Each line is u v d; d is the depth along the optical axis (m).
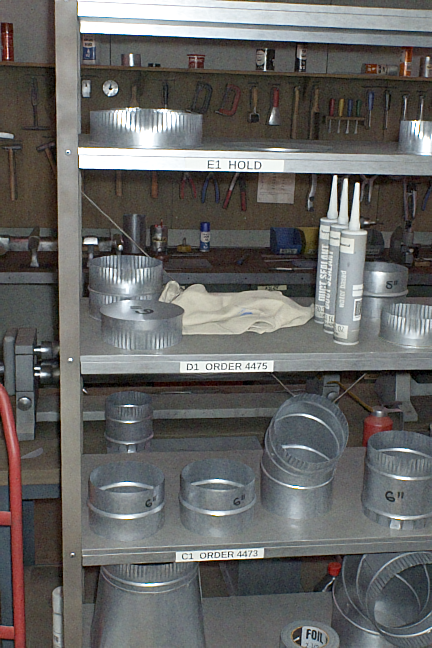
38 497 2.220
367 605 1.804
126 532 1.647
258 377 2.484
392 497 1.721
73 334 1.504
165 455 2.046
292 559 2.725
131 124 1.464
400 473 1.705
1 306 4.992
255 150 1.501
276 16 1.417
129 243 4.753
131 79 4.735
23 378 2.342
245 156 1.470
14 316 5.017
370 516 1.767
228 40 4.786
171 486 1.887
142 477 1.774
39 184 4.811
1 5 4.578
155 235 4.811
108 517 1.641
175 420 2.535
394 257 4.716
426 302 2.003
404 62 4.837
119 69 4.550
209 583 2.813
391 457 1.707
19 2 4.586
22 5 4.592
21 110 4.696
